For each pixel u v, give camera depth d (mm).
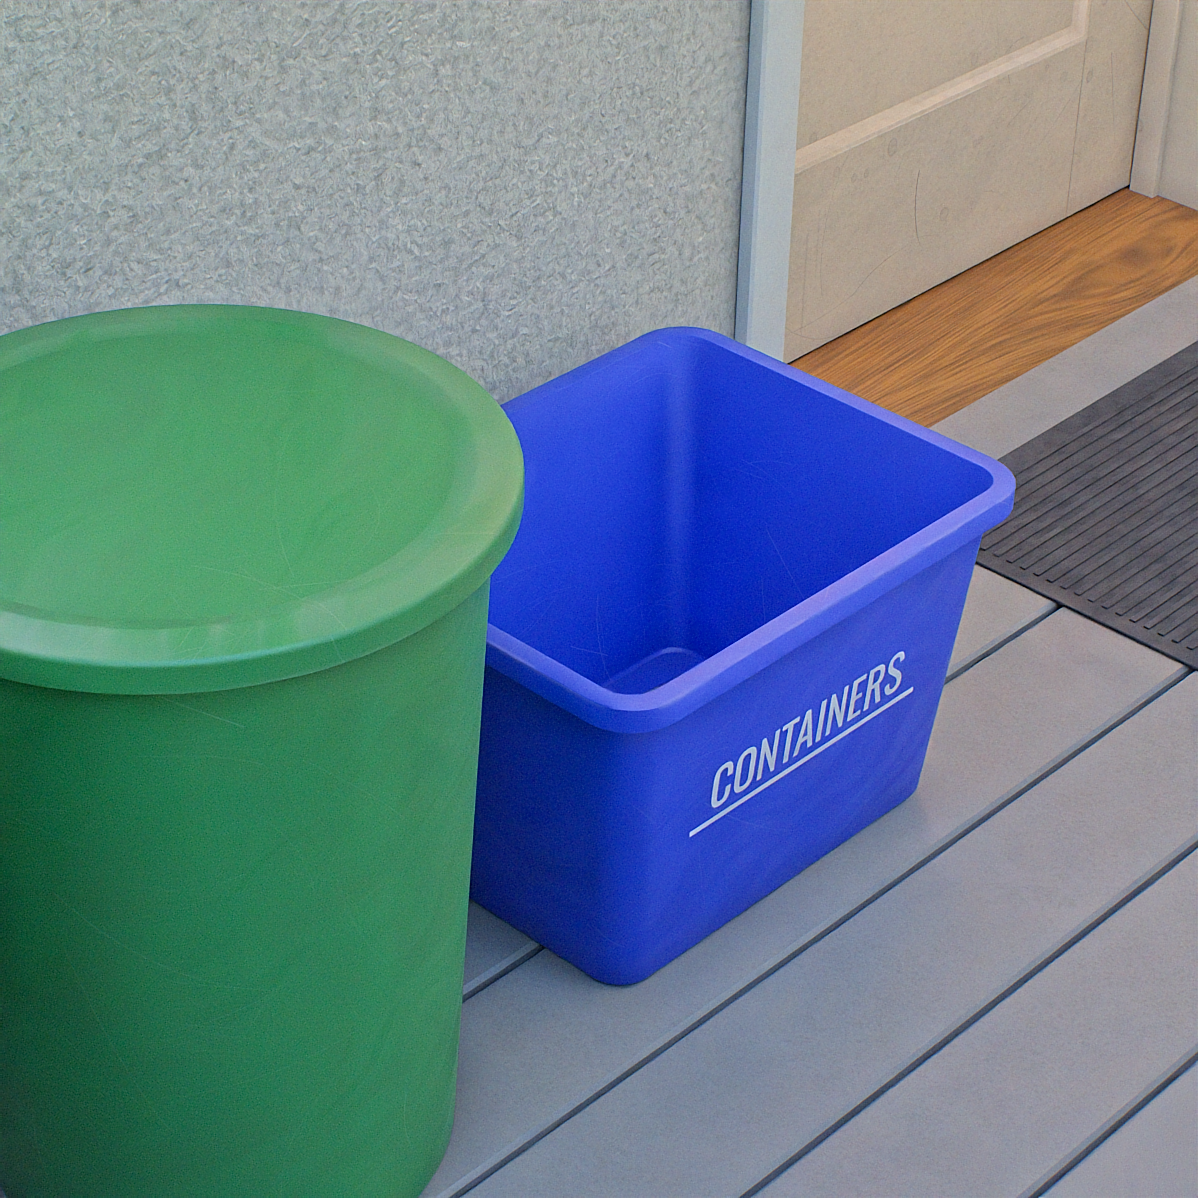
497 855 2325
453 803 1924
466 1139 2163
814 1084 2218
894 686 2389
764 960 2338
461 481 1853
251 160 2187
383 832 1856
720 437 2574
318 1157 1989
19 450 1876
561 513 2523
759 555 2587
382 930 1906
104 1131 1952
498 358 2494
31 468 1857
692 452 2601
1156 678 2676
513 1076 2220
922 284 3271
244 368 1971
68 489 1837
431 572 1764
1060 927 2378
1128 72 3416
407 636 1748
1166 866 2458
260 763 1764
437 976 1999
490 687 2213
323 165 2245
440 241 2380
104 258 2117
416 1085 2032
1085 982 2322
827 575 2537
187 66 2102
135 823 1778
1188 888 2423
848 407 2458
